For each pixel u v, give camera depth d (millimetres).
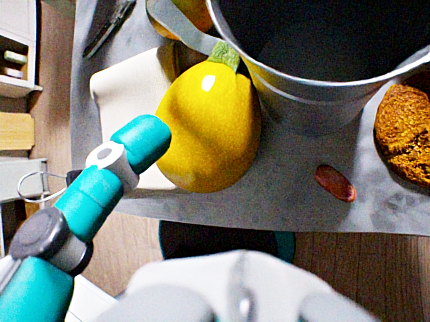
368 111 151
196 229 811
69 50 1581
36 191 1620
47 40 1760
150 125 83
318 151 170
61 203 58
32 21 1626
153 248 1238
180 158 131
